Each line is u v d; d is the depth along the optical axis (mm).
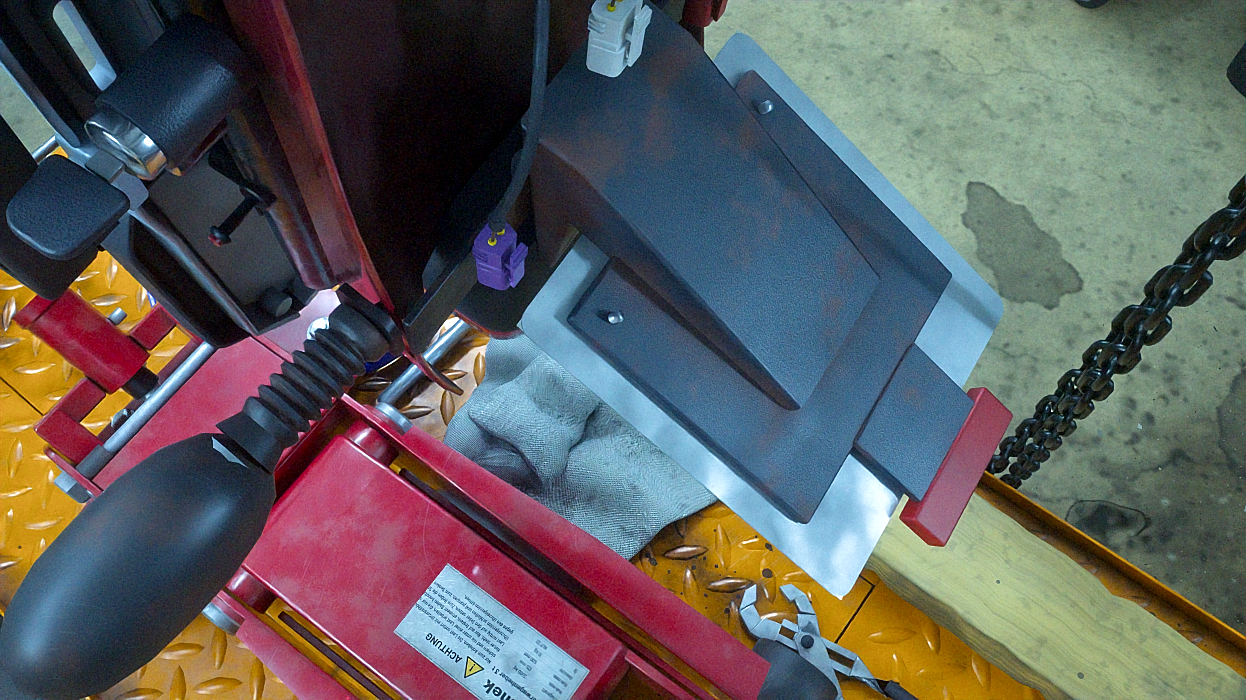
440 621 746
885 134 1747
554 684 731
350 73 392
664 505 892
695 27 540
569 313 435
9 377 998
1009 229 1657
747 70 483
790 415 470
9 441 969
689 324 452
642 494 895
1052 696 807
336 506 776
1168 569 1417
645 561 894
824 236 468
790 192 456
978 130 1742
